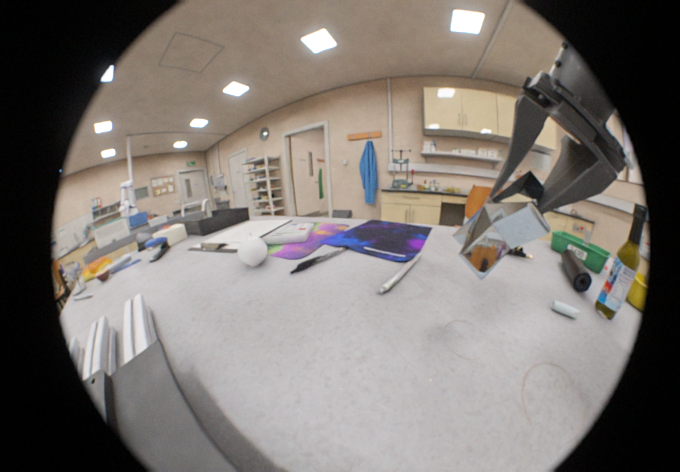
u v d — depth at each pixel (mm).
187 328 123
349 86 2000
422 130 1944
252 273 240
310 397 85
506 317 128
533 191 77
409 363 106
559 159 63
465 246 104
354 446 56
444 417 64
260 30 667
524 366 75
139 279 193
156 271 231
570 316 90
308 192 3729
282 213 3486
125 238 351
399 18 651
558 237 245
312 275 235
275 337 132
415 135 2010
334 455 51
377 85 1865
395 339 129
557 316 102
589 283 99
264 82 1602
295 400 82
